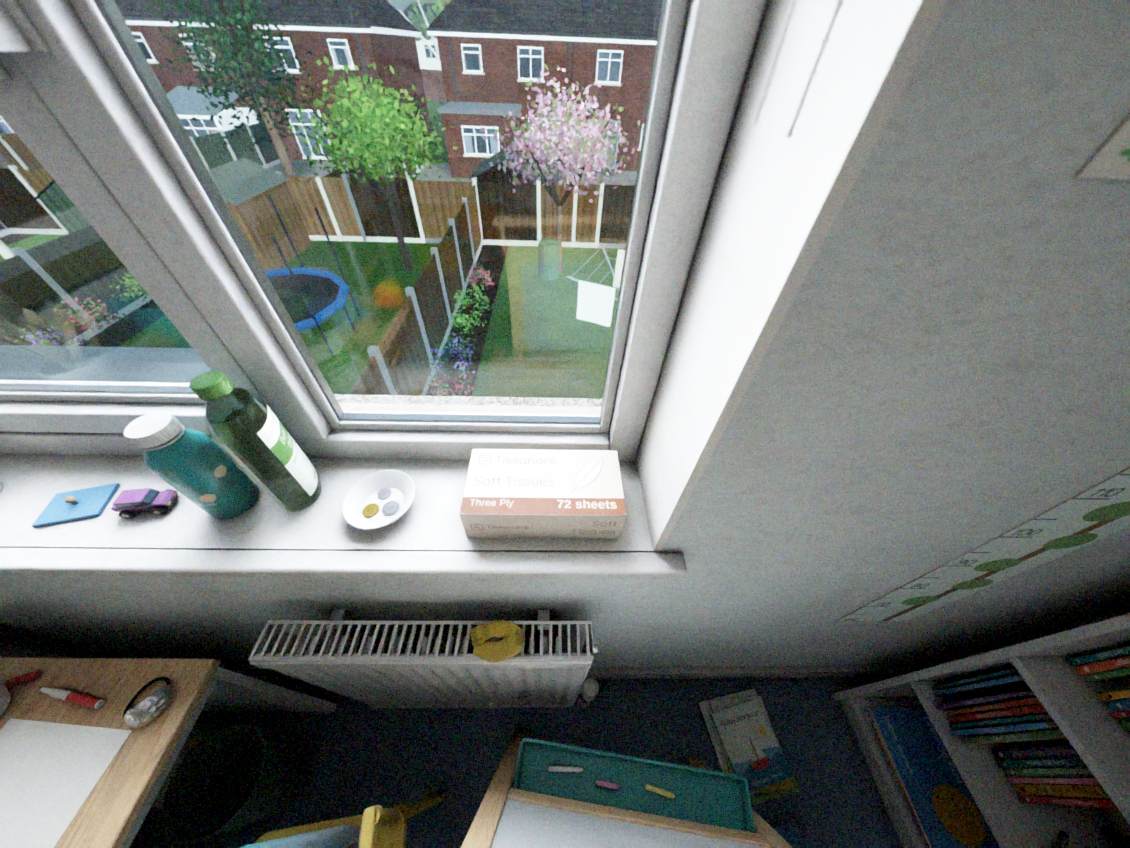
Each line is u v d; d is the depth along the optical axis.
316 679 0.716
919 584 0.633
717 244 0.334
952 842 0.890
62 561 0.489
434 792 1.001
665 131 0.327
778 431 0.342
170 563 0.492
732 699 1.150
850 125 0.185
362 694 0.842
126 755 0.564
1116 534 0.506
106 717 0.595
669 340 0.459
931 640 0.932
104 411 0.551
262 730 0.914
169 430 0.439
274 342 0.475
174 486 0.473
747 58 0.275
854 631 0.858
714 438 0.348
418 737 1.080
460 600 0.673
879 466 0.384
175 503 0.555
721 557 0.546
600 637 0.871
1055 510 0.452
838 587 0.644
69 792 0.533
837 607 0.725
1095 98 0.171
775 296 0.246
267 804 0.890
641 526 0.553
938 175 0.194
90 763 0.556
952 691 0.855
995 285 0.239
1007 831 0.738
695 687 1.187
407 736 1.081
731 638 0.891
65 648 0.918
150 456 0.441
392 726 1.096
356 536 0.528
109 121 0.298
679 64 0.292
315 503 0.563
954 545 0.525
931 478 0.401
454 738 1.082
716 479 0.398
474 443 0.598
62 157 0.318
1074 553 0.551
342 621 0.636
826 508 0.445
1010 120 0.177
